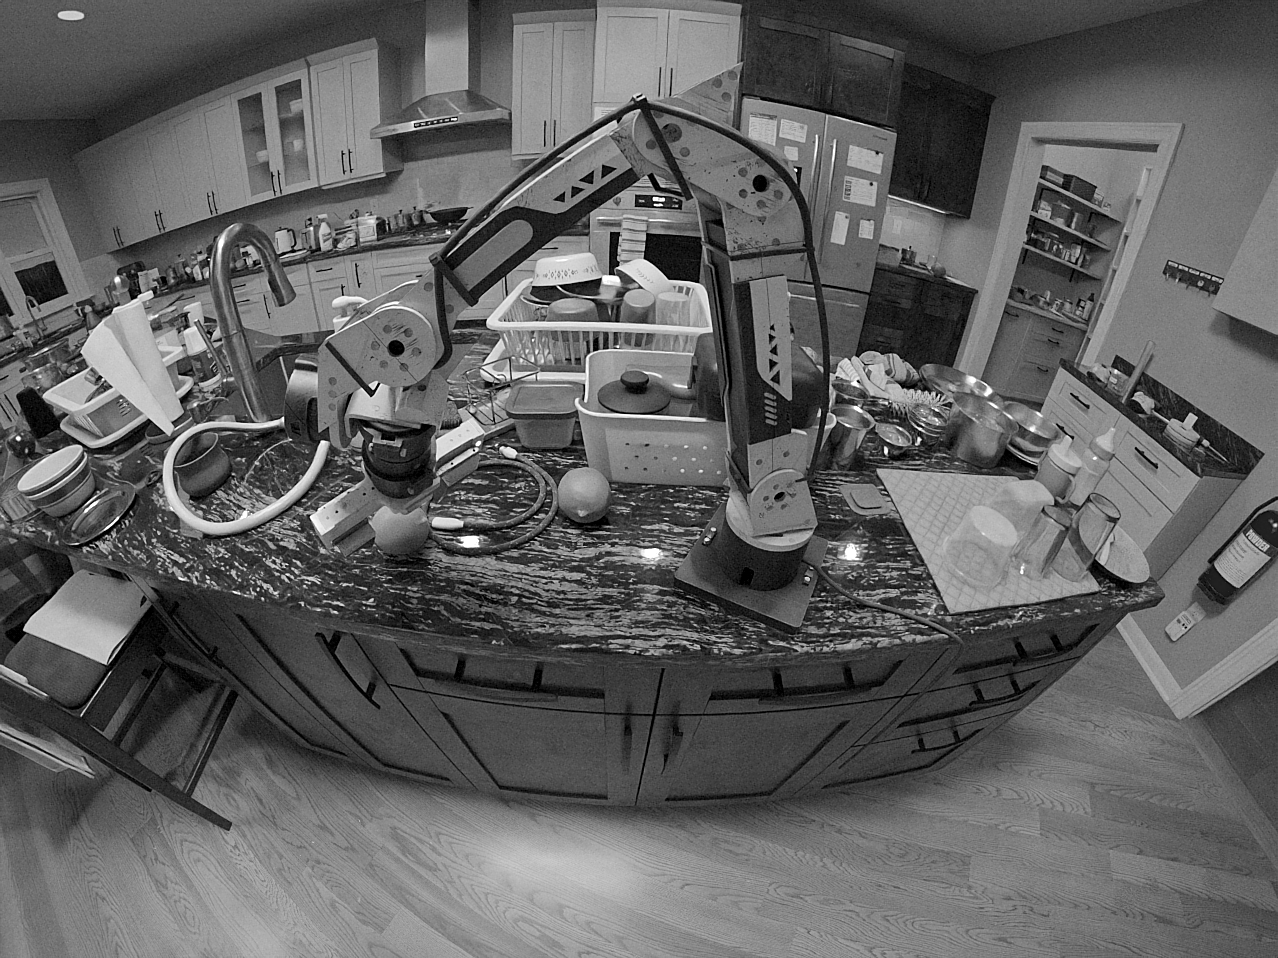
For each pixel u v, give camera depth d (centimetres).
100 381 63.6
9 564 55.1
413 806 94.7
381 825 88.3
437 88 213.4
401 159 258.1
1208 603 93.6
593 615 46.0
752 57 174.2
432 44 193.8
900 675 53.0
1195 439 92.2
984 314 247.2
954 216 263.6
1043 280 291.4
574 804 101.7
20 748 35.8
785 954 68.1
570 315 78.5
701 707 55.5
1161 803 74.3
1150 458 104.6
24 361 87.8
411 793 97.6
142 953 43.0
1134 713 102.3
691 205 236.0
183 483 51.9
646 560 52.3
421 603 45.3
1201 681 89.4
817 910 76.3
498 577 49.1
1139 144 106.4
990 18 138.1
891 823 92.8
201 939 50.8
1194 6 61.5
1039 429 76.3
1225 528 90.0
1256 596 75.3
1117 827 73.5
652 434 57.3
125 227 226.3
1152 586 45.8
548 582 49.1
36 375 85.0
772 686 53.9
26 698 34.8
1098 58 109.1
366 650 50.7
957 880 75.6
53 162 162.3
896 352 289.6
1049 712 111.4
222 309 54.4
